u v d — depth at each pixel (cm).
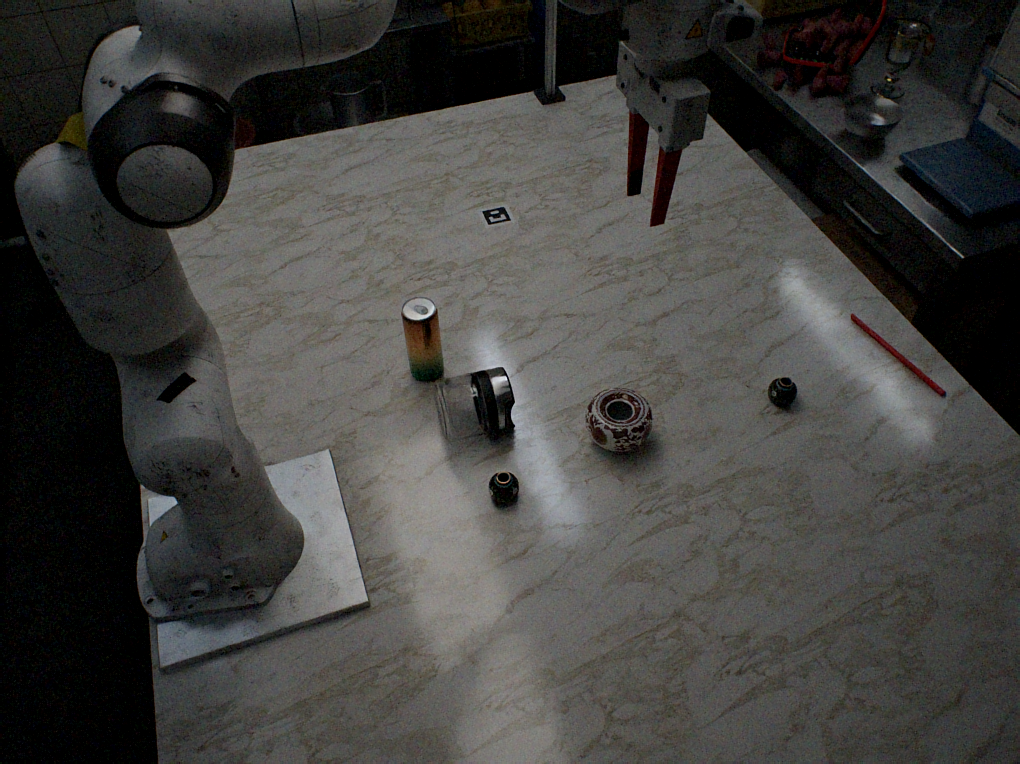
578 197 171.0
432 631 108.6
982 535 117.1
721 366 139.2
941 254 155.6
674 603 110.8
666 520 119.4
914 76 194.0
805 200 253.0
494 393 123.6
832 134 178.2
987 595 111.0
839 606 110.2
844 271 154.7
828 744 98.5
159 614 108.2
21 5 281.8
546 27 184.8
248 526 103.5
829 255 157.8
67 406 245.4
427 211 168.5
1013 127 160.0
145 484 82.8
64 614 201.3
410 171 177.9
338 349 142.9
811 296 150.3
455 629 108.7
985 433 129.1
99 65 65.2
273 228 165.4
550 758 97.9
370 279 154.9
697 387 136.1
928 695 102.2
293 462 125.3
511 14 309.9
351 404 134.6
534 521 119.5
